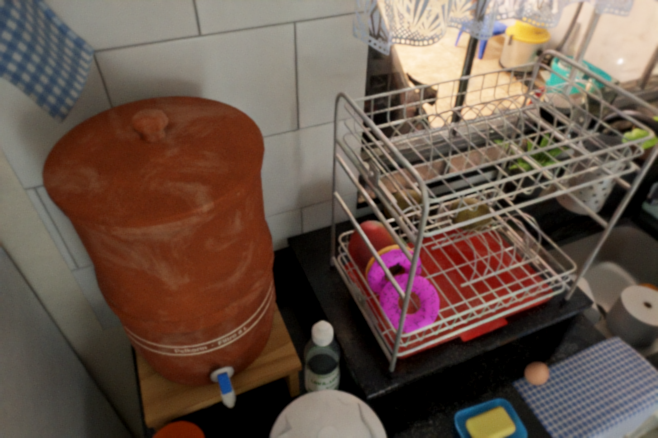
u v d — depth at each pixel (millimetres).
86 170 553
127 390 1221
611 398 941
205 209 529
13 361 686
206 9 687
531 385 959
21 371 703
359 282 977
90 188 534
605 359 1005
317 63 818
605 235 813
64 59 575
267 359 850
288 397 933
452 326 822
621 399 939
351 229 1094
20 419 656
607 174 776
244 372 831
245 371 832
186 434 730
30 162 729
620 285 1382
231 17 709
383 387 815
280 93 827
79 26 636
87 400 986
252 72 780
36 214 798
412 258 620
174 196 529
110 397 1212
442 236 1071
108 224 509
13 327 719
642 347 1234
